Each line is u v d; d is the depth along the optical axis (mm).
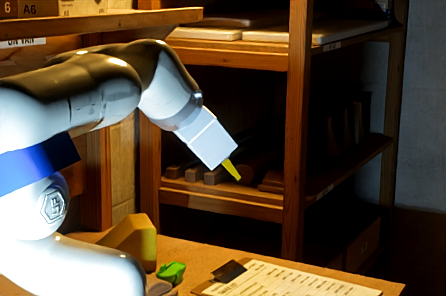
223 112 2512
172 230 2291
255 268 1613
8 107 706
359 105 2557
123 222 1636
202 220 2466
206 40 1996
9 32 1123
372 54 2763
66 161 743
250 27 2086
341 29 2097
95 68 801
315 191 2027
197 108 961
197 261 1659
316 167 2200
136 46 898
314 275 1581
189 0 2222
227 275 1556
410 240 2838
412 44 2691
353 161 2357
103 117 804
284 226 1909
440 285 2821
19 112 706
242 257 1686
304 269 1624
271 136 2572
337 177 2170
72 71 778
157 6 1986
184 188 2079
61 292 908
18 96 710
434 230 2789
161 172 2190
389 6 2549
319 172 2221
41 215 733
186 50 1969
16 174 712
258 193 2001
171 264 1574
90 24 1293
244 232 2563
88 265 894
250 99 2698
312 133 2176
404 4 2604
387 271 2844
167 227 2261
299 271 1601
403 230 2843
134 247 1574
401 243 2857
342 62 2821
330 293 1495
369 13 2553
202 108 971
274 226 2909
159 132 2068
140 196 2100
